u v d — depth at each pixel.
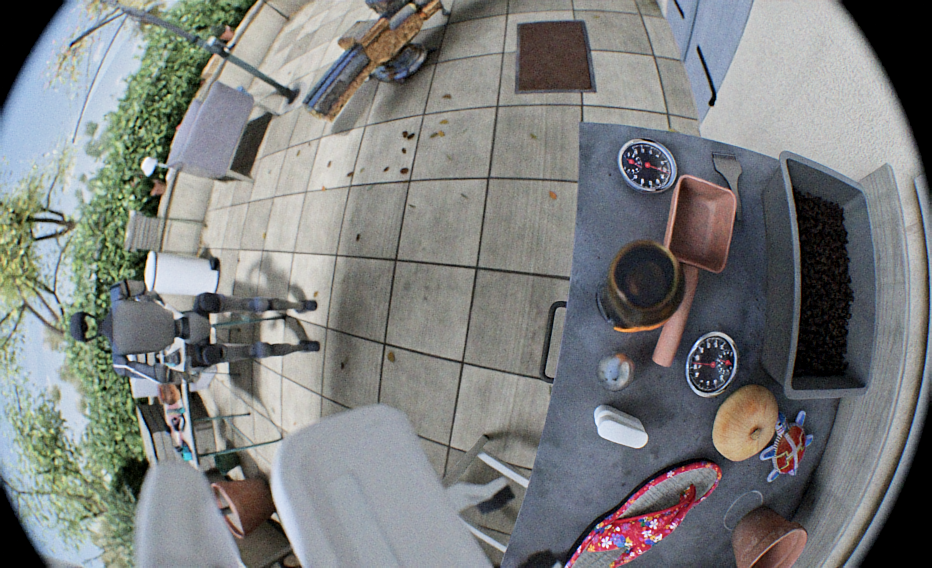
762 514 0.165
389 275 1.429
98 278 1.599
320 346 1.594
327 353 1.570
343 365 1.511
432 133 1.386
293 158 1.842
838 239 0.153
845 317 0.138
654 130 0.286
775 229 0.196
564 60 1.119
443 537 0.104
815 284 0.167
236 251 2.079
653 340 0.285
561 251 1.125
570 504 0.303
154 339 0.738
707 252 0.254
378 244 1.466
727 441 0.198
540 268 1.155
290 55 2.171
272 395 1.784
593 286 0.316
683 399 0.264
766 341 0.213
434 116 1.389
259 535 1.674
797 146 0.287
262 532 1.726
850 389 0.098
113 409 1.688
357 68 1.239
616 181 0.308
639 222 0.296
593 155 0.319
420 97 1.435
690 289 0.240
